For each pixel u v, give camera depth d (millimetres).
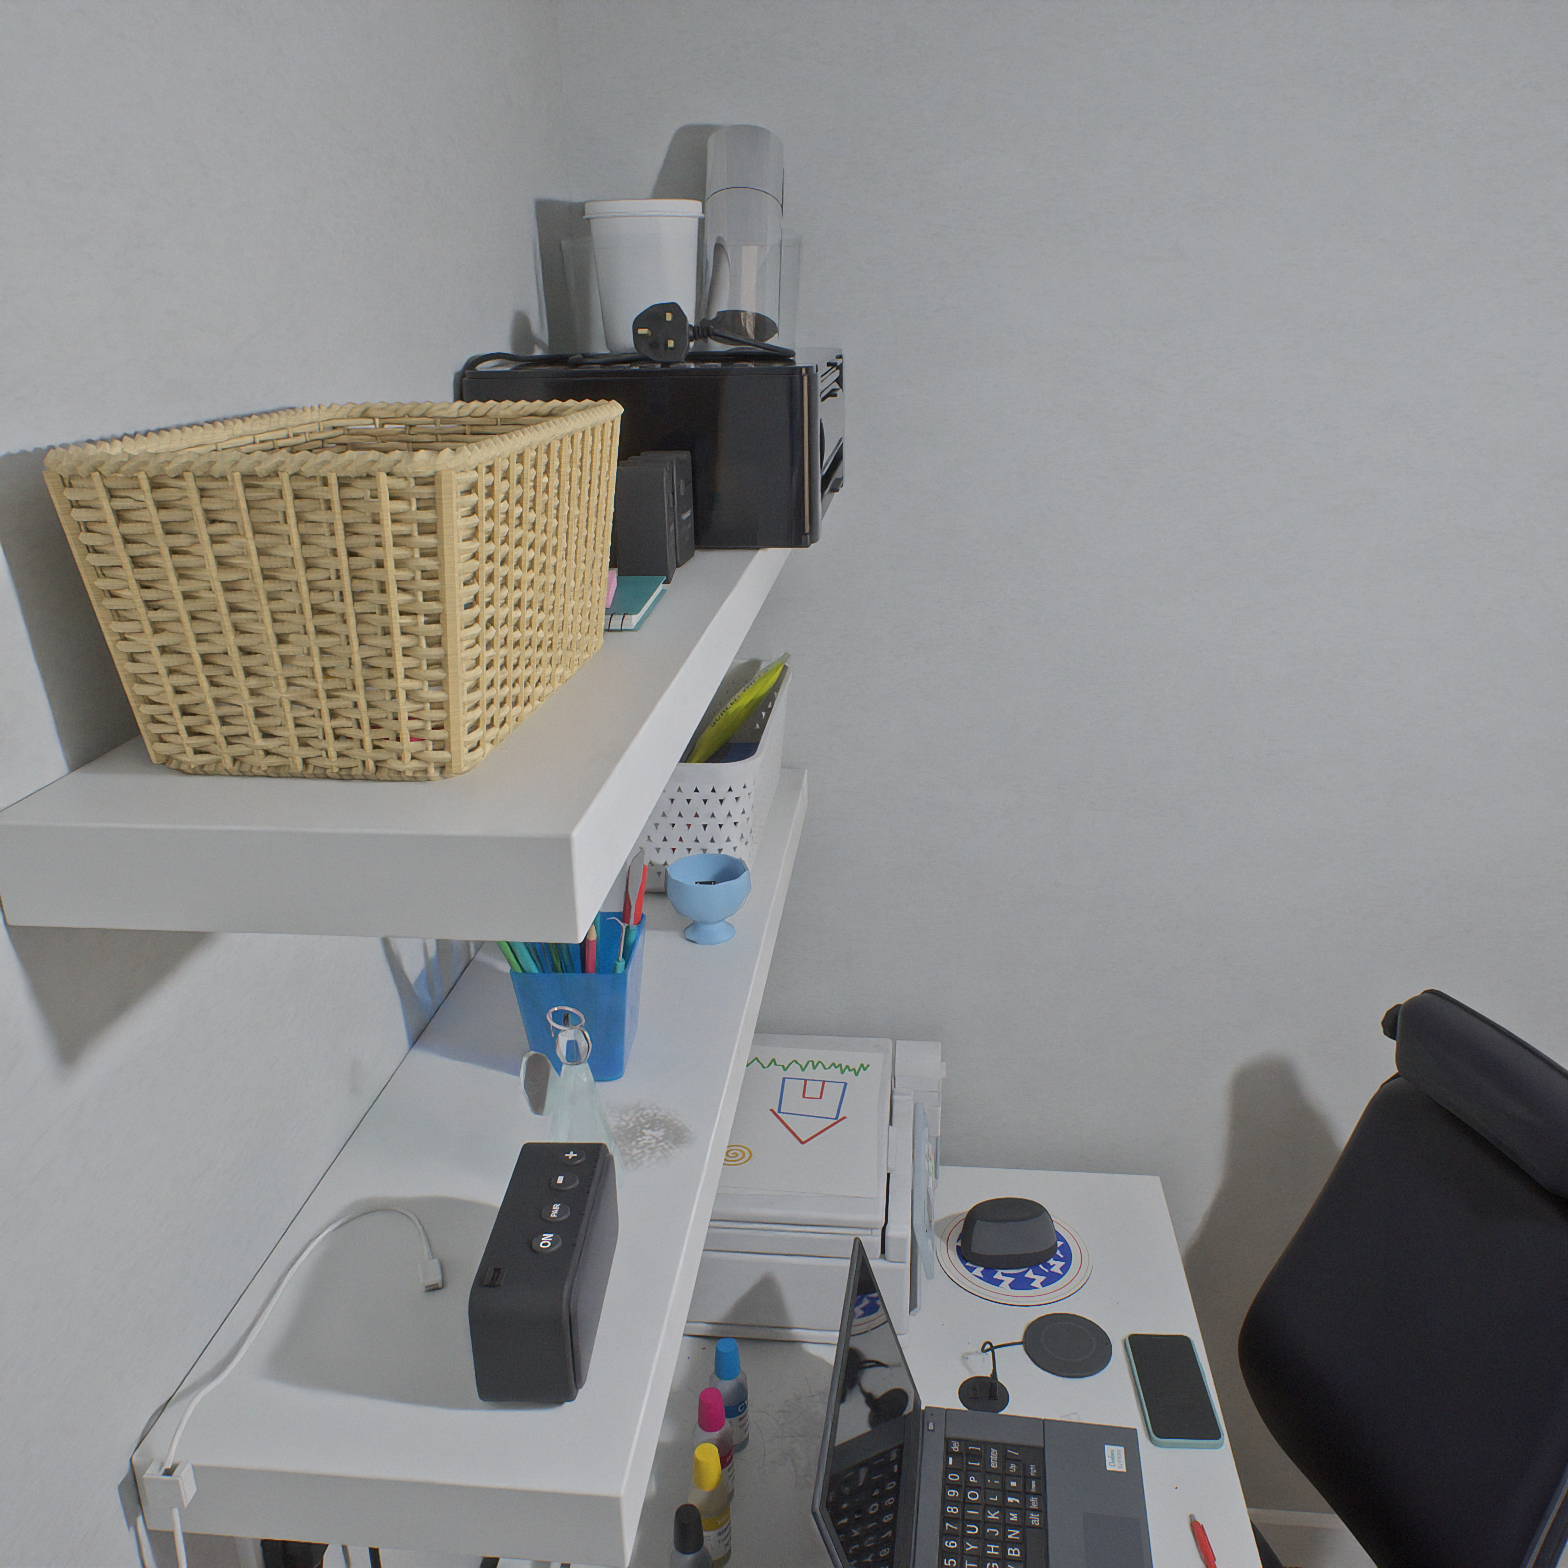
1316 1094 1783
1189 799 1665
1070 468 1547
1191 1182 1848
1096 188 1447
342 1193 902
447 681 591
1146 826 1683
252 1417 721
